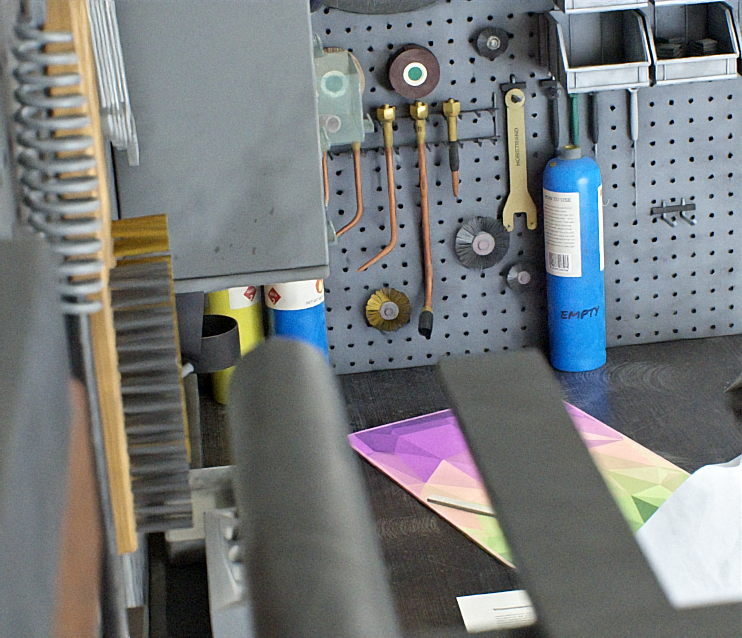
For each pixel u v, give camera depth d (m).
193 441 2.294
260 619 0.336
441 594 2.007
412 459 2.324
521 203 2.556
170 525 0.892
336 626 0.319
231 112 1.544
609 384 2.516
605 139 2.552
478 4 2.479
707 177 2.582
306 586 0.333
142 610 0.833
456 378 0.474
